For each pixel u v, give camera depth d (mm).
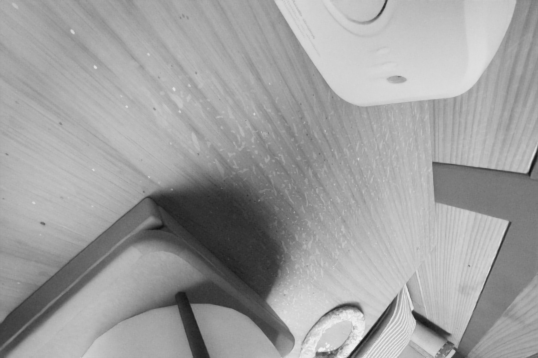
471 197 224
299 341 250
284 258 167
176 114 84
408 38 69
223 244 130
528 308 331
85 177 78
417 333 907
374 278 278
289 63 97
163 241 63
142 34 67
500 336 514
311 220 162
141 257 60
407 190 215
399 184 202
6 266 77
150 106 78
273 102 103
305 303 217
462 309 545
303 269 188
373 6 65
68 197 78
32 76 59
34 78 59
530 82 121
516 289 308
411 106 157
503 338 511
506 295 341
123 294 62
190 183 101
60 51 60
